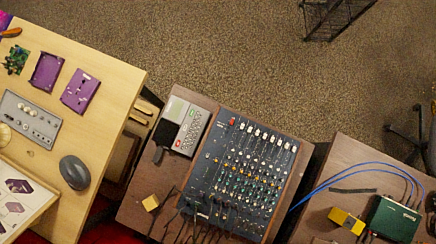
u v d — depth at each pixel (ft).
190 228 3.164
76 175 2.442
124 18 5.773
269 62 5.663
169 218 3.176
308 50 5.693
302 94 5.594
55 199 2.539
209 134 3.081
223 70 5.645
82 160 2.670
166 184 3.218
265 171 3.024
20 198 2.340
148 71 5.646
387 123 5.529
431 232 2.945
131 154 4.624
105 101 2.731
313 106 5.569
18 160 2.666
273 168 3.034
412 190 2.917
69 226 2.597
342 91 5.602
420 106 5.292
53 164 2.664
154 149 3.261
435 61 5.685
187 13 5.778
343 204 3.001
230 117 3.133
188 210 2.898
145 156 3.252
